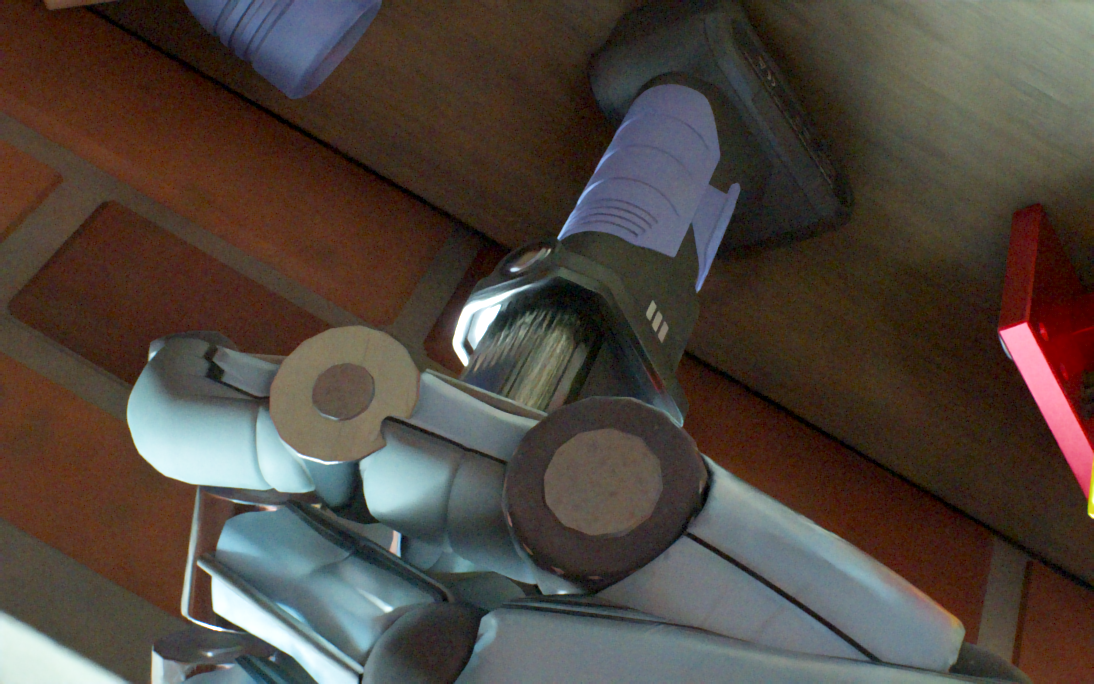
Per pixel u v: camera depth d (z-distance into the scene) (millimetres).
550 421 235
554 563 226
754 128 638
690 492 228
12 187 664
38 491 580
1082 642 741
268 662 273
